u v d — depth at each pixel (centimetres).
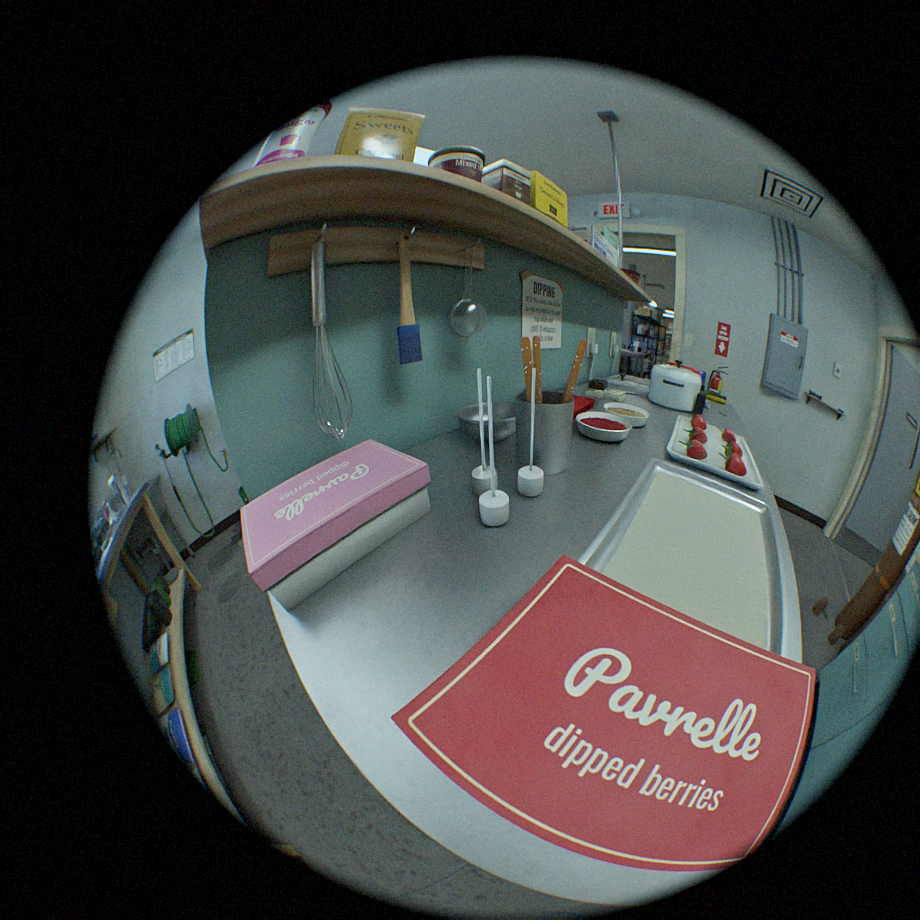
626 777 5.7
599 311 87.4
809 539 133.5
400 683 14.1
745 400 166.0
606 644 11.5
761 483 33.4
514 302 52.2
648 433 52.8
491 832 5.8
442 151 14.5
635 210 130.0
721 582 20.0
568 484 35.4
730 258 111.1
